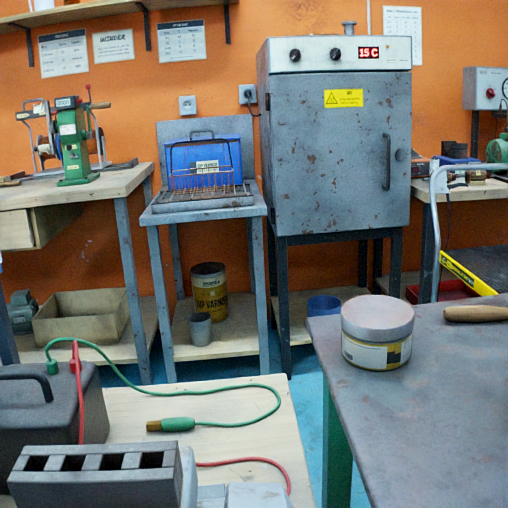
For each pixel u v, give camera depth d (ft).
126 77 6.775
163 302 5.701
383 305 1.697
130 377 6.610
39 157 6.424
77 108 5.358
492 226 8.068
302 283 8.036
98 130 6.455
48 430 1.318
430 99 7.291
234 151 6.225
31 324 6.681
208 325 6.131
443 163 6.387
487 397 1.377
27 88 6.649
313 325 1.956
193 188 6.132
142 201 7.363
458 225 7.996
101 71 6.707
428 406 1.375
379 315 1.623
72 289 7.683
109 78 6.752
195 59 6.782
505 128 5.876
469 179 5.641
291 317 6.849
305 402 5.846
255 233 5.551
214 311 6.747
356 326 1.569
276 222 5.492
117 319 6.201
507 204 7.969
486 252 4.468
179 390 2.016
